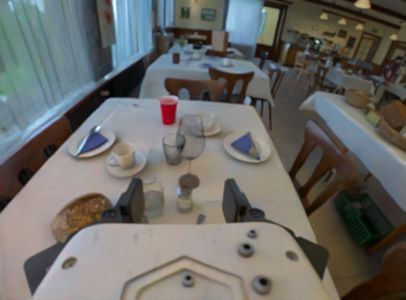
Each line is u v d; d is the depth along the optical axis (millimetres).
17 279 302
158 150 721
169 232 72
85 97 1459
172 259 59
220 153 741
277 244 68
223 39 2901
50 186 515
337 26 6333
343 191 1639
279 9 6283
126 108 994
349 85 3101
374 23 6138
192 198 555
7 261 324
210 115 855
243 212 116
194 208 526
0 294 274
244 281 52
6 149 832
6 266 316
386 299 748
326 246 1173
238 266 57
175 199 546
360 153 1152
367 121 1246
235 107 1114
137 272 52
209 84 1341
